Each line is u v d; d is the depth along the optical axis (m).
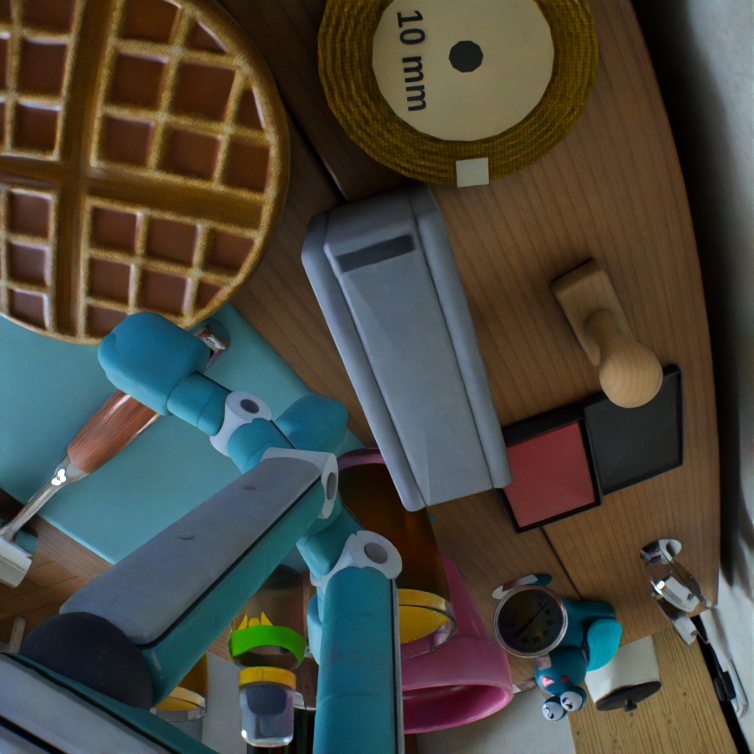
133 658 0.051
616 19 0.215
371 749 0.083
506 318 0.322
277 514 0.093
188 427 0.354
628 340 0.275
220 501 0.091
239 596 0.075
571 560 0.510
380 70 0.209
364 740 0.084
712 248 0.334
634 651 0.825
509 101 0.221
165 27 0.174
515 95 0.219
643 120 0.249
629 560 0.528
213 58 0.183
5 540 0.369
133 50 0.177
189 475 0.384
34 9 0.159
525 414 0.374
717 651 0.948
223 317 0.304
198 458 0.373
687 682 0.992
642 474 0.427
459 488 0.290
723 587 0.715
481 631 0.411
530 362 0.345
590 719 1.044
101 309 0.248
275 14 0.208
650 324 0.334
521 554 0.491
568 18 0.199
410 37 0.201
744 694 0.738
